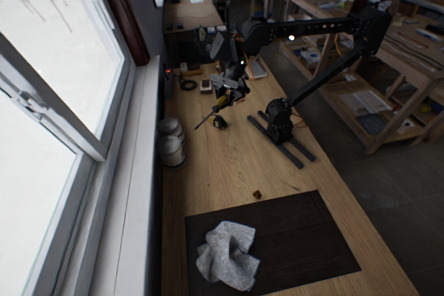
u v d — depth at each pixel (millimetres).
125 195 556
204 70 1390
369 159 1846
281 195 751
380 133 1670
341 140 2013
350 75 2463
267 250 631
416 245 1369
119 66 865
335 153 1913
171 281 593
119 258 453
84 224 474
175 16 2184
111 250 464
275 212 709
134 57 1005
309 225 674
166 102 1173
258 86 1226
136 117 774
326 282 570
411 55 1365
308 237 649
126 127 740
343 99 2145
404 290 549
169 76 1289
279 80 2782
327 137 2050
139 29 969
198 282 587
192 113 1094
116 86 762
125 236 483
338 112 2158
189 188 793
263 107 1093
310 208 711
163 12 2326
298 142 916
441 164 1769
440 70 1226
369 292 550
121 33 906
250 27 499
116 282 423
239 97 589
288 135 900
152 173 604
